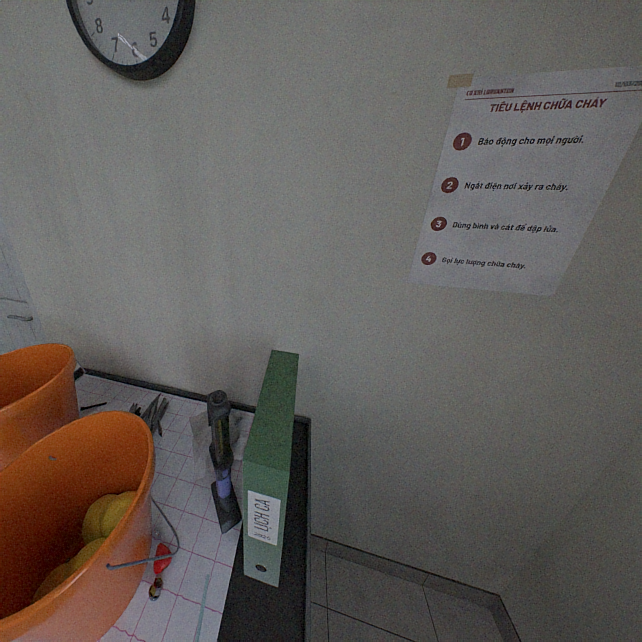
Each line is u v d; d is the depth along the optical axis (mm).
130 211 649
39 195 703
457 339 559
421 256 515
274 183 536
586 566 602
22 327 1070
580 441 574
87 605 312
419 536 822
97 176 636
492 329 533
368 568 939
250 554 407
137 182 614
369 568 939
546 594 685
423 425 663
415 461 714
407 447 703
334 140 480
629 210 413
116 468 503
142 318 776
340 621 820
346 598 867
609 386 517
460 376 589
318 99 463
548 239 453
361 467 775
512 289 496
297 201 538
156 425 705
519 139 414
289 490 567
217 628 384
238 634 380
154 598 401
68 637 317
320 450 792
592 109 382
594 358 505
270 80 471
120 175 619
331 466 806
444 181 460
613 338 485
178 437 682
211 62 484
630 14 342
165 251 666
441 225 487
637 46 350
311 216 542
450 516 757
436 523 782
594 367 511
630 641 517
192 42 480
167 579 431
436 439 669
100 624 352
